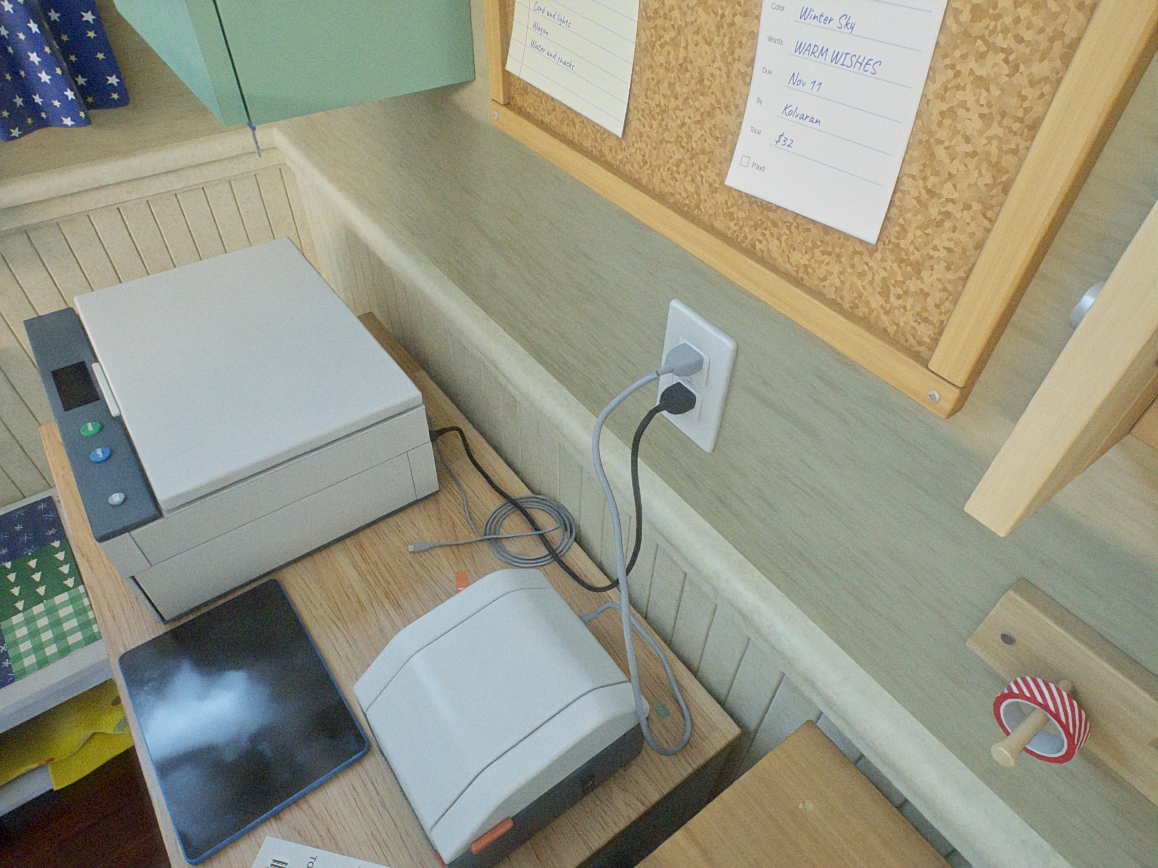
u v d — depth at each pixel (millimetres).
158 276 925
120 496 682
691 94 441
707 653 748
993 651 418
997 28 293
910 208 356
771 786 538
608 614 795
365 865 616
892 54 332
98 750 1283
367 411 762
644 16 447
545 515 890
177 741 674
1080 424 234
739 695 729
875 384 428
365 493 827
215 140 1167
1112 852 427
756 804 528
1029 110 296
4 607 1153
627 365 645
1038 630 387
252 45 536
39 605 1157
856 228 380
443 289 888
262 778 654
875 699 532
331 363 815
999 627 407
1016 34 289
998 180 317
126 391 772
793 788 537
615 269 599
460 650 605
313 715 696
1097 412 232
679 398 564
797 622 576
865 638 532
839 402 457
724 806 527
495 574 653
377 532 864
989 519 277
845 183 377
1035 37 284
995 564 411
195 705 699
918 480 432
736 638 687
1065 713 367
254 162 1229
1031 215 304
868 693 535
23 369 1216
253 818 630
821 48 359
